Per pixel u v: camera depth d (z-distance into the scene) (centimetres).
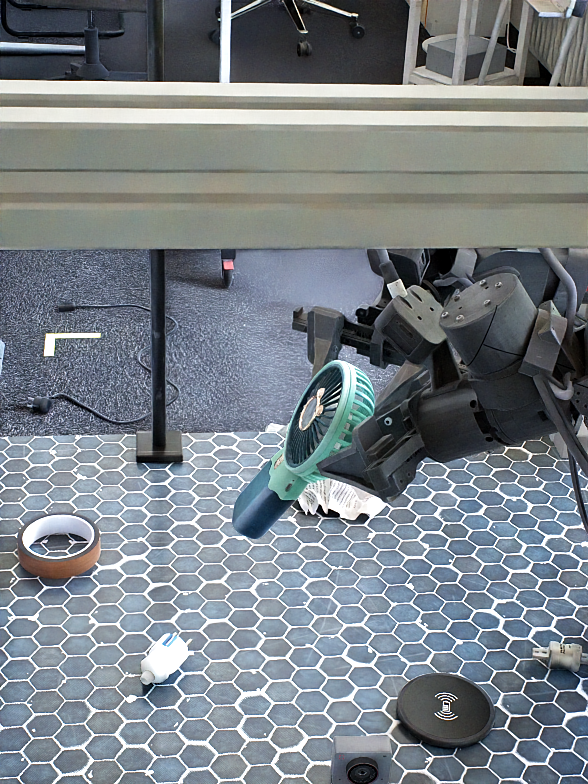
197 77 542.9
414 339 93.5
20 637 138.9
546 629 143.9
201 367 338.6
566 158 39.3
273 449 171.9
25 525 151.5
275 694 133.4
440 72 511.8
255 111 38.7
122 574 148.5
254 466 168.3
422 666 137.9
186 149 37.8
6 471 164.8
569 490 167.0
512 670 138.1
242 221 39.2
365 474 92.1
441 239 40.2
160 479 164.8
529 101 40.9
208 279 382.6
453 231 40.1
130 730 128.2
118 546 152.9
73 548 152.1
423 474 168.5
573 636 143.1
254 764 125.2
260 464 168.7
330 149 38.3
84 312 361.4
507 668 138.3
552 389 86.8
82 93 39.3
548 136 38.8
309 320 115.6
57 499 160.2
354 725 130.2
